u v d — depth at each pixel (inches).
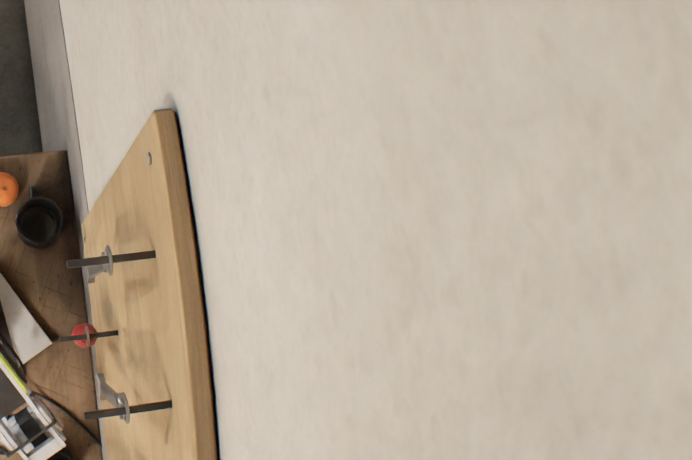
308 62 9.43
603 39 3.38
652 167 3.05
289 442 11.68
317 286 10.16
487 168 5.41
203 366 16.98
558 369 4.36
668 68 2.69
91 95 35.08
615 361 3.56
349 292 8.99
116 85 27.11
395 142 7.25
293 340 11.36
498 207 5.29
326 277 9.78
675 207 2.83
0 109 88.51
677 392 2.75
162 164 17.71
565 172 4.18
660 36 2.70
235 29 12.43
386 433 7.88
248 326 13.92
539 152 4.53
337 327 9.47
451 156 6.05
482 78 5.25
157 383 21.21
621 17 3.10
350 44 7.98
